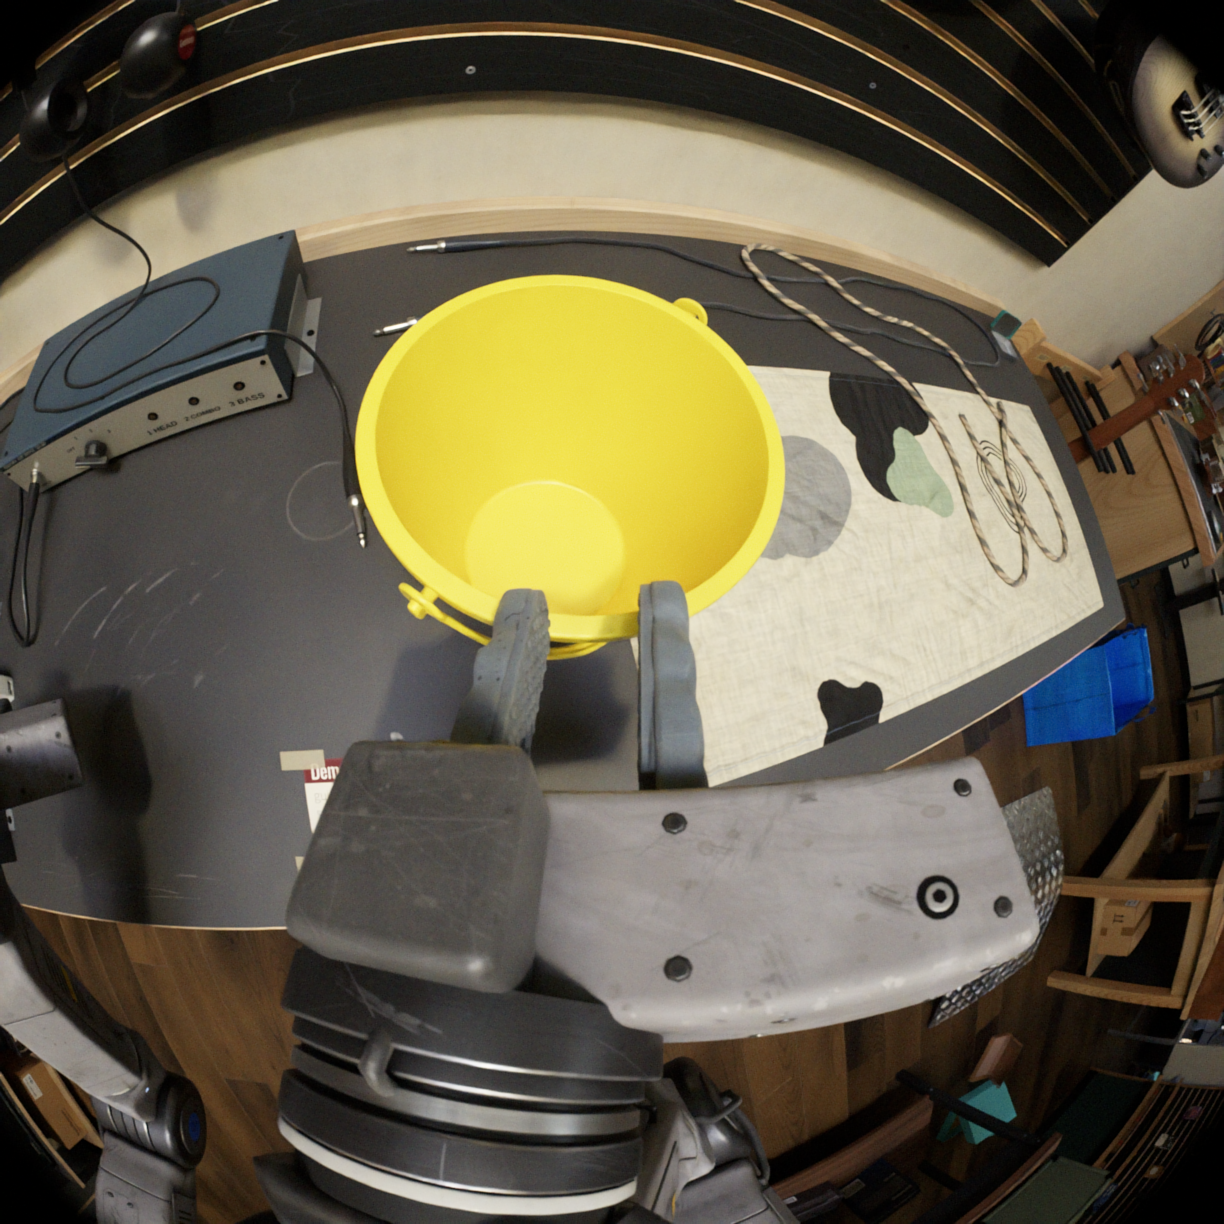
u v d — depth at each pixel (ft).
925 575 1.387
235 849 0.837
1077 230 1.255
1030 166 0.974
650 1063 0.188
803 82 0.899
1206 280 1.069
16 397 0.841
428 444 0.794
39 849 0.628
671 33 0.716
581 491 1.189
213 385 0.902
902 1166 2.393
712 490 0.834
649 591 0.508
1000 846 0.216
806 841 0.250
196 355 0.817
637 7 0.616
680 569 0.829
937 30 0.502
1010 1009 3.753
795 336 1.529
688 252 1.540
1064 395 2.453
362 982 0.167
